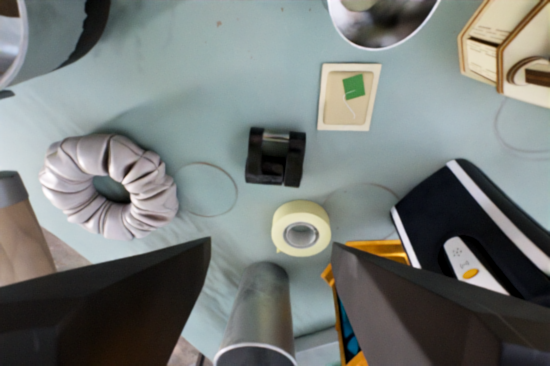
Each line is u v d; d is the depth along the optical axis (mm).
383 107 240
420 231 243
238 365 303
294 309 382
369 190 282
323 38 216
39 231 212
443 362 66
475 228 207
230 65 229
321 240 293
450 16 207
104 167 256
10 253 202
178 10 212
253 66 229
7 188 193
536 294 167
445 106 238
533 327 57
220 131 258
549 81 161
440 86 230
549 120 241
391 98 236
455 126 246
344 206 294
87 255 348
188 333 421
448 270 210
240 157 271
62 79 243
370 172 272
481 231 203
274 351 314
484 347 56
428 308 70
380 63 223
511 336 55
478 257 197
